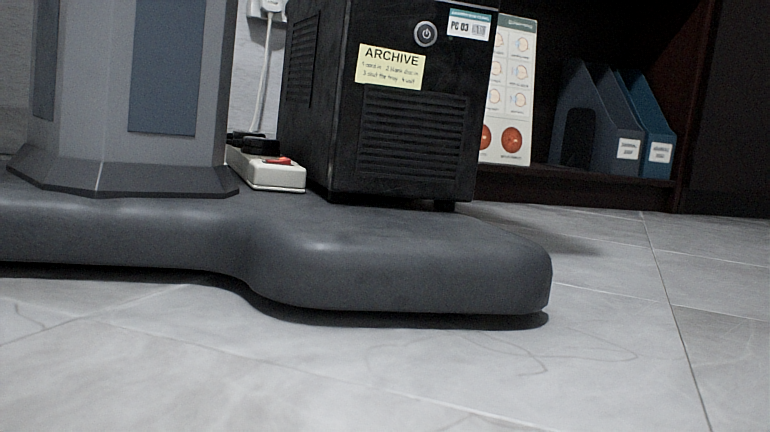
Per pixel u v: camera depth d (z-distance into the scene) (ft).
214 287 2.231
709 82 6.292
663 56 6.638
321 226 2.105
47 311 1.819
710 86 6.306
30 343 1.598
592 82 6.356
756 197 7.060
